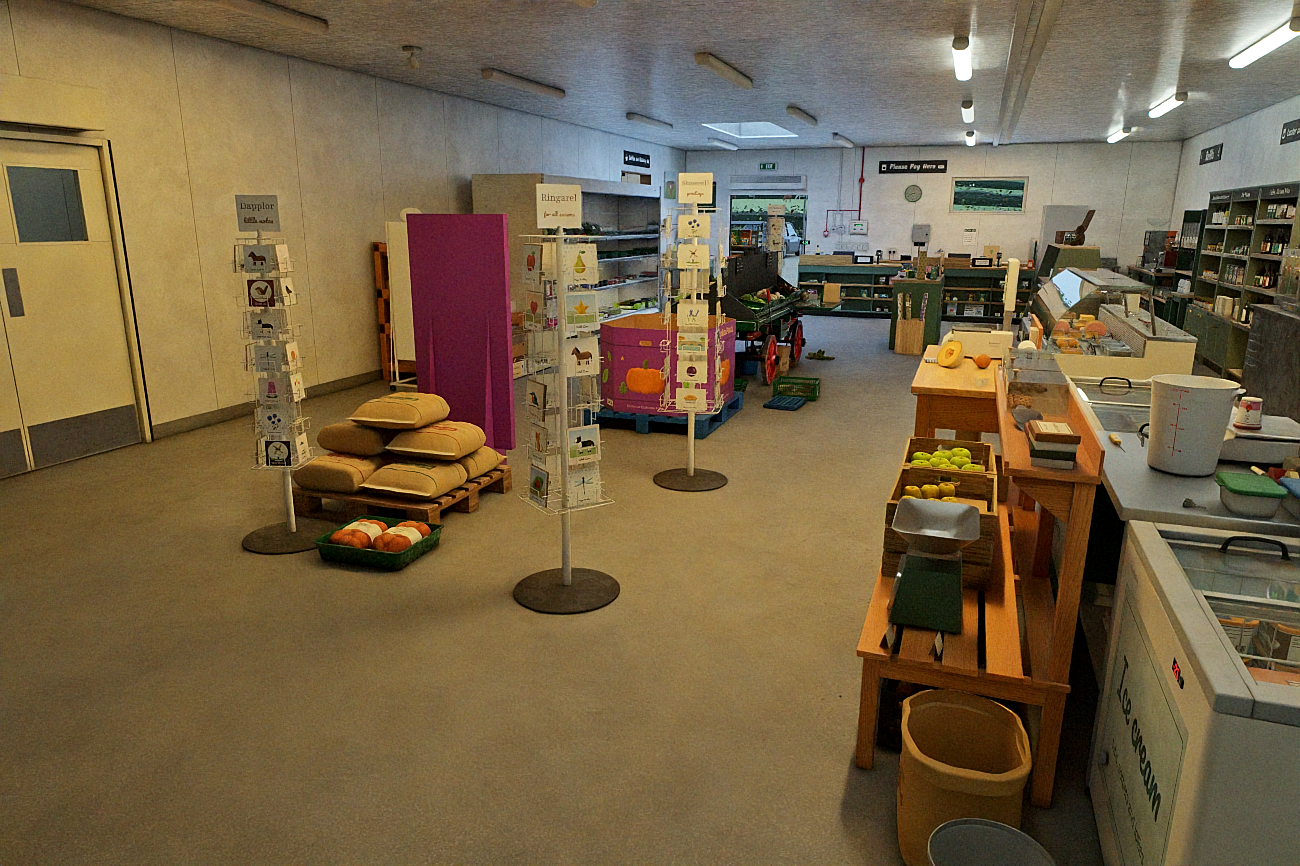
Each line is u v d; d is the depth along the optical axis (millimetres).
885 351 10918
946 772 2041
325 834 2318
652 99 9747
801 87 8779
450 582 3921
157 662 3202
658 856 2247
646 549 4330
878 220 16047
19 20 5218
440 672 3146
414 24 6033
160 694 2988
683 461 5904
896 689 2989
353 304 8279
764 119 11619
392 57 7292
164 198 6257
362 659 3234
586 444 3568
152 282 6229
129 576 3960
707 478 5441
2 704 2920
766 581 3958
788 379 8184
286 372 4319
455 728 2802
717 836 2321
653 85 8720
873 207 16023
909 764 2136
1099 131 12840
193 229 6513
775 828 2353
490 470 5078
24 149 5326
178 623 3508
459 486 4830
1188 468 2513
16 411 5428
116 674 3116
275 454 4247
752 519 4774
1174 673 1652
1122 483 2456
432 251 5314
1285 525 2137
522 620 3557
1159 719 1729
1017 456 2357
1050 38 6338
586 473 3615
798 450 6207
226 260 6827
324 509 4824
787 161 16365
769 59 7254
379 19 5888
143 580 3918
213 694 2991
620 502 5043
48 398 5611
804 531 4596
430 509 4471
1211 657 1518
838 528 4644
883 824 2372
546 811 2414
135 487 5253
